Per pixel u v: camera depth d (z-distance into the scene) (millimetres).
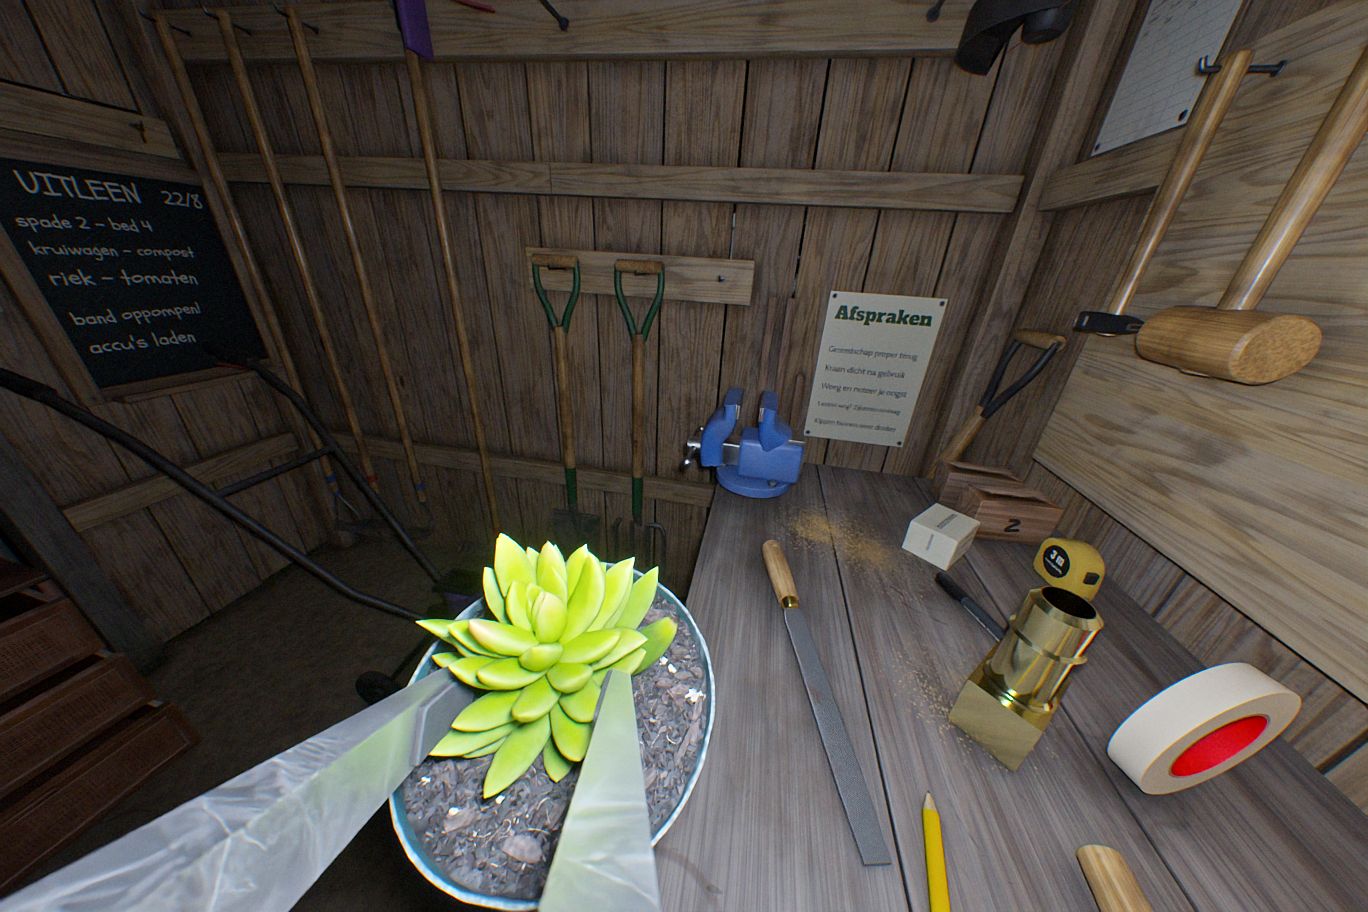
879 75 898
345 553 1813
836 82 917
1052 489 792
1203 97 478
